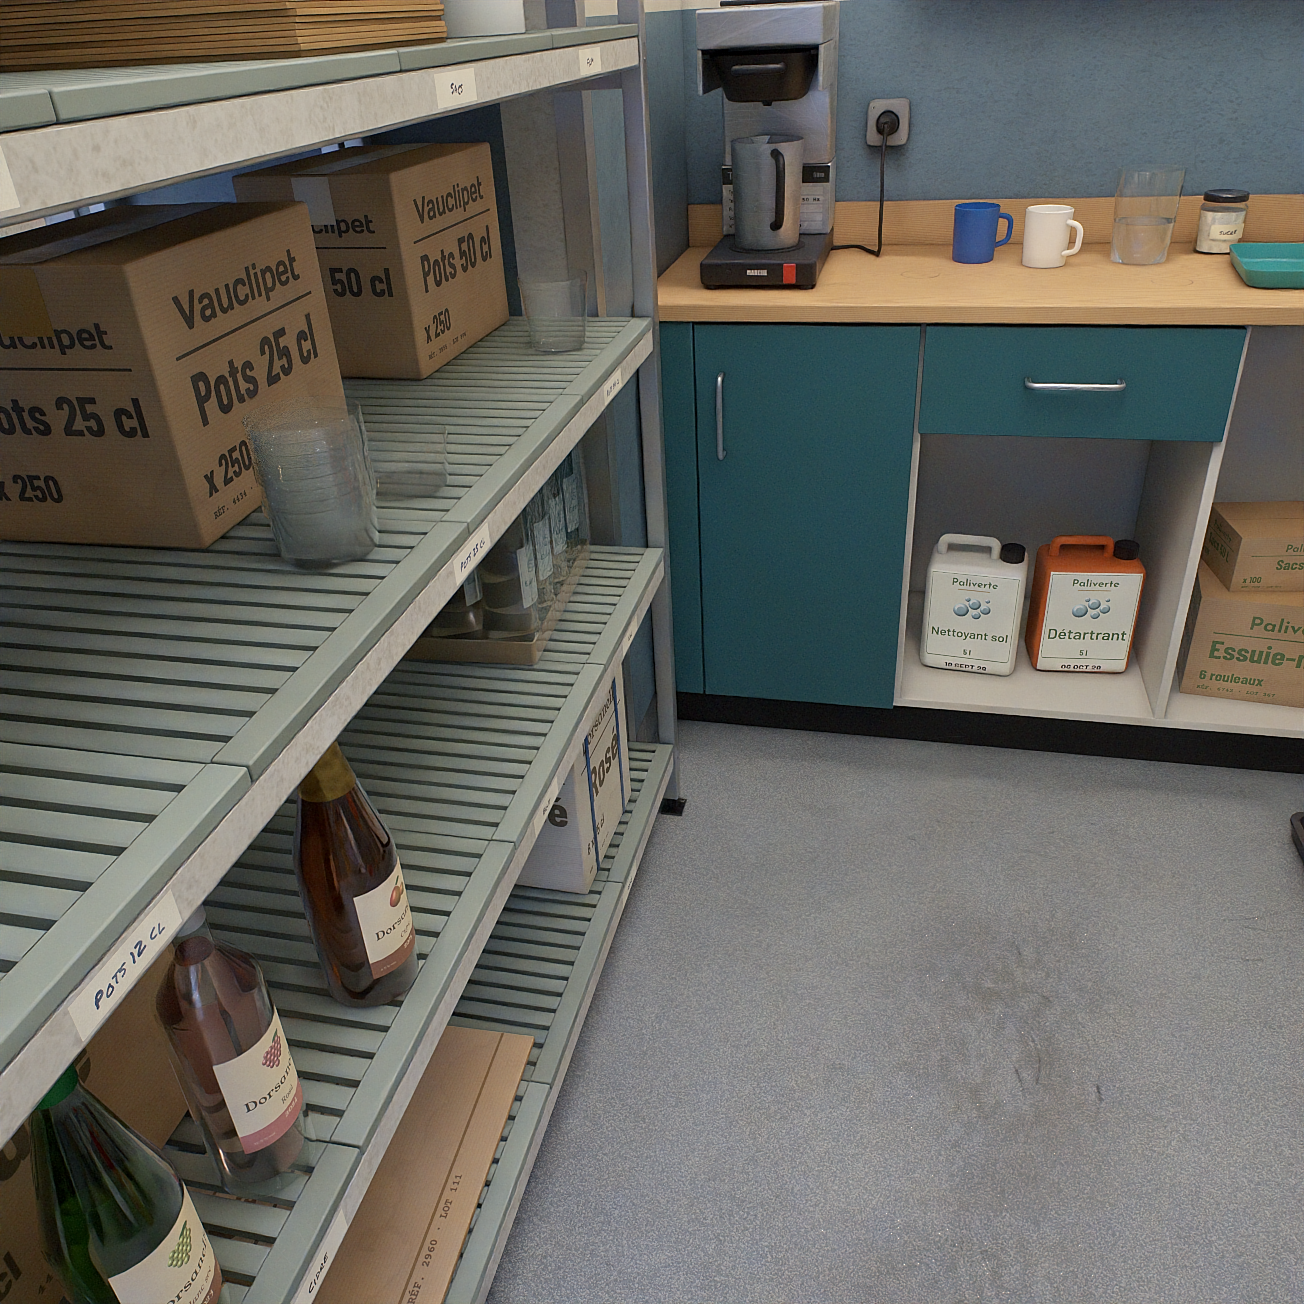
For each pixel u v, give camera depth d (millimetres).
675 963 1735
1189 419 1739
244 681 758
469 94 914
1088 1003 1627
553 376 1355
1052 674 2190
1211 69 1907
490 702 1410
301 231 1072
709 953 1750
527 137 1549
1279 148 1943
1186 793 2034
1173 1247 1309
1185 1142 1426
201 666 779
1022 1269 1295
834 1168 1418
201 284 922
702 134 2143
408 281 1306
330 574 906
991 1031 1592
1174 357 1698
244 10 733
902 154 2082
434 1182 1245
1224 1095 1482
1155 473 2176
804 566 2021
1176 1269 1286
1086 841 1934
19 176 470
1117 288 1762
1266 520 2014
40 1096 521
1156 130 1971
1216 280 1776
